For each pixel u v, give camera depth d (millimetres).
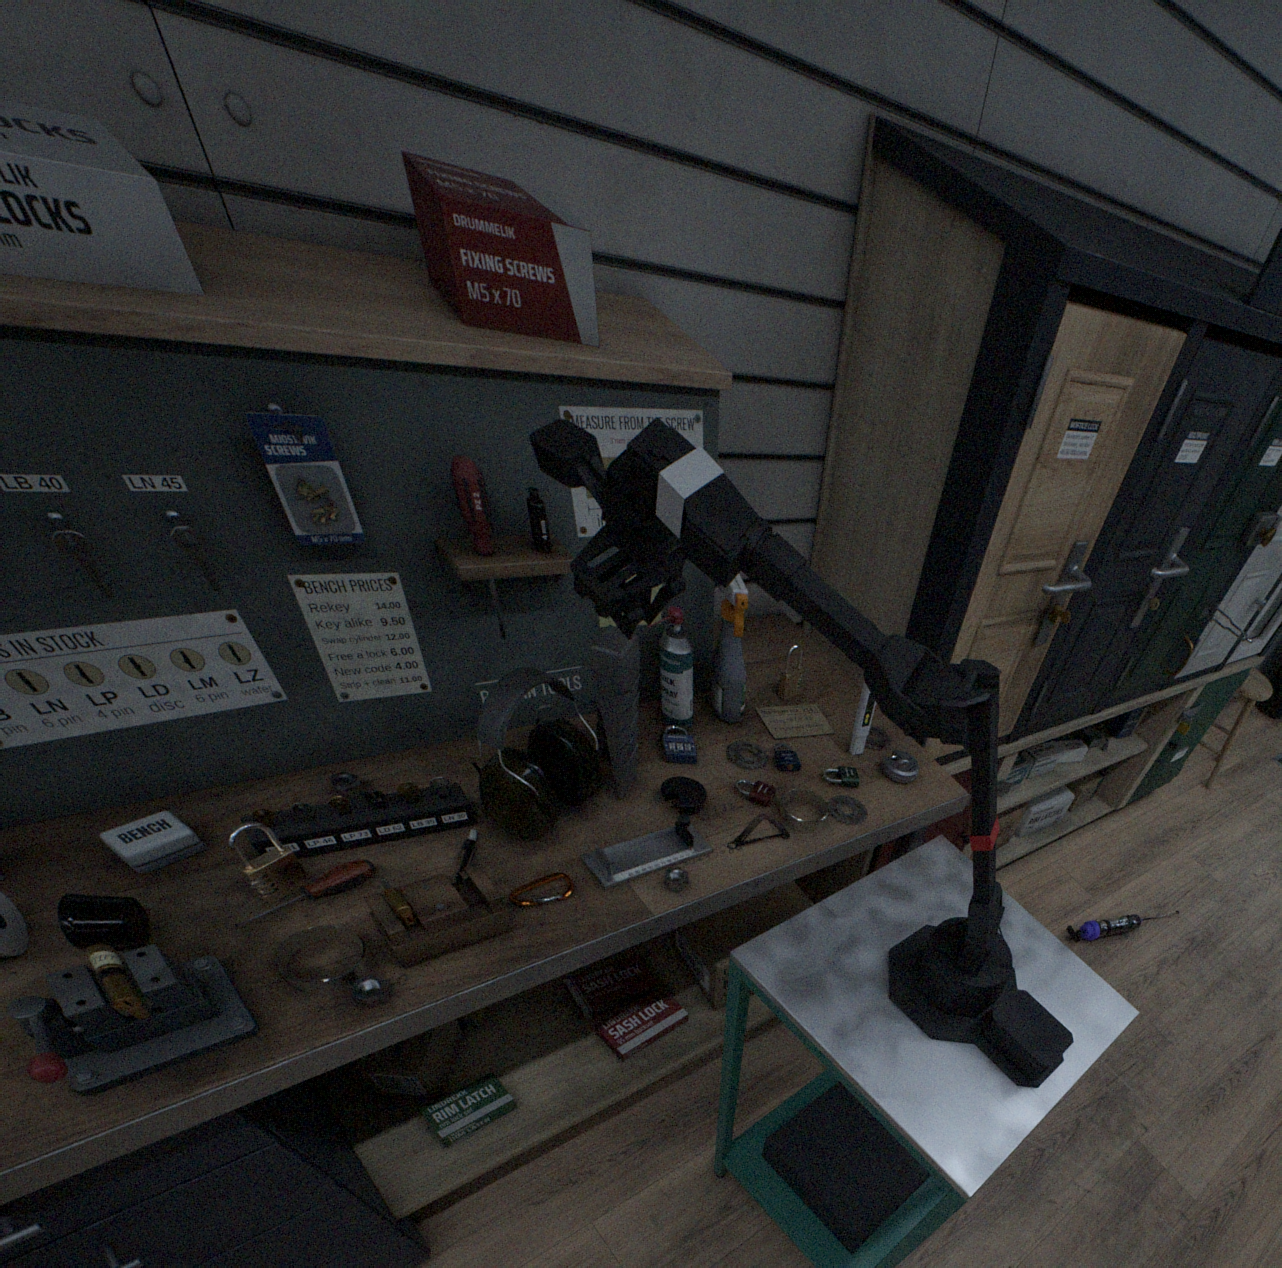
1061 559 1280
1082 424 1054
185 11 565
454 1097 1235
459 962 792
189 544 632
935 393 1030
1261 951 2757
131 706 709
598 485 617
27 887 692
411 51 643
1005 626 1317
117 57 555
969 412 993
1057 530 1203
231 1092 665
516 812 855
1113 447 1147
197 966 687
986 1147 862
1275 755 3763
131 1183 704
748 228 907
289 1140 840
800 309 1018
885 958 974
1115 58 1053
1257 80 1249
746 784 1097
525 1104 1315
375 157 672
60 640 642
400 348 643
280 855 742
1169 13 1058
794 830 1076
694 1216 1543
